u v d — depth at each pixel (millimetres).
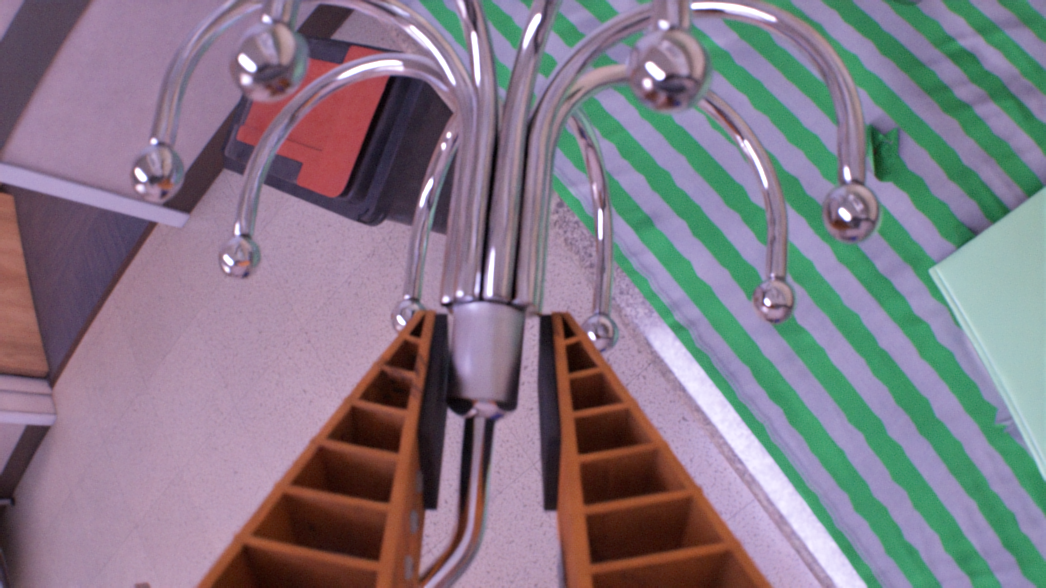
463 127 129
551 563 1426
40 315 2487
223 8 116
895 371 361
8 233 2601
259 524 83
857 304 375
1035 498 317
